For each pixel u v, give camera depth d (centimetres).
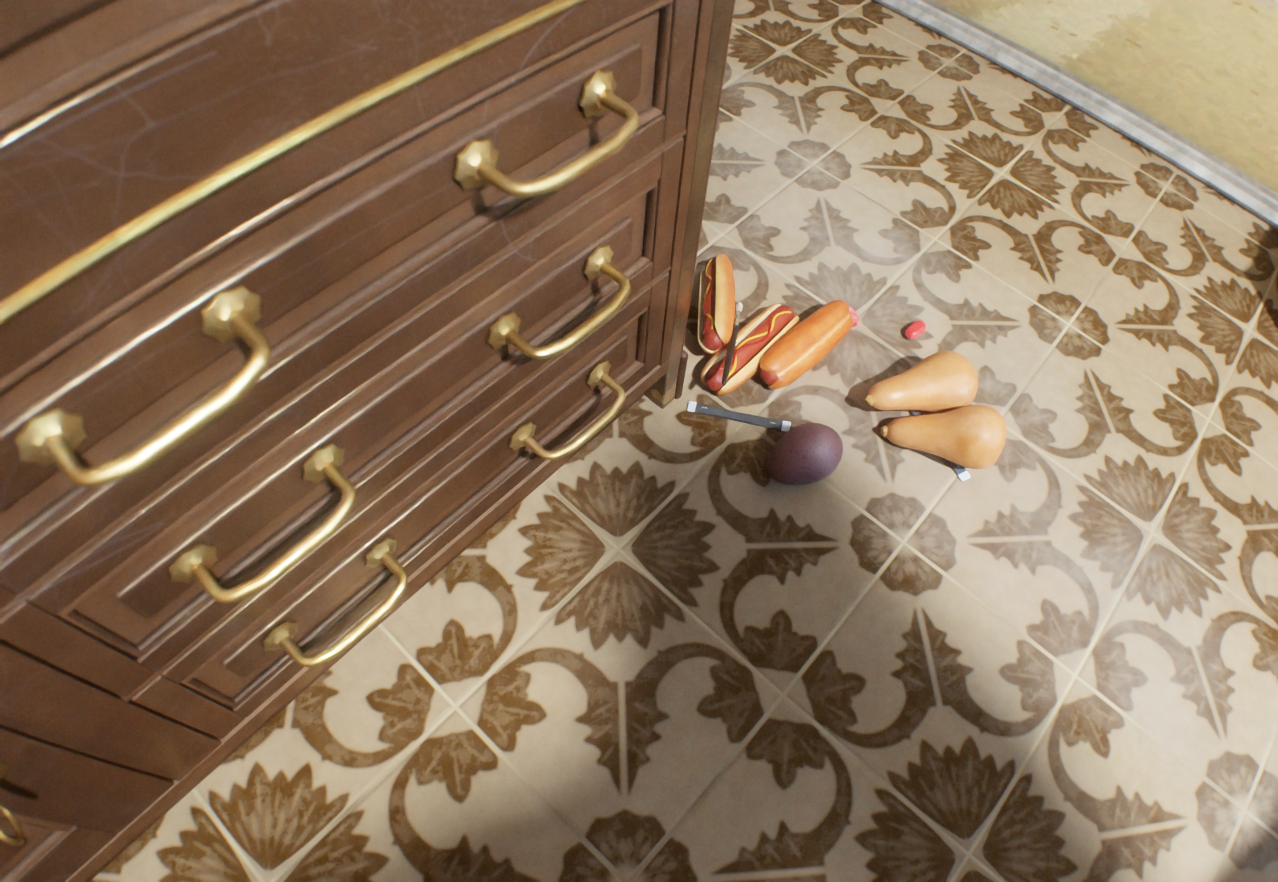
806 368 82.0
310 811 57.5
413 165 34.2
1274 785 63.0
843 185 101.5
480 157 35.7
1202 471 81.1
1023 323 90.6
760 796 60.9
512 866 56.8
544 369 54.9
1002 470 79.2
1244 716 66.5
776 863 58.2
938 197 101.8
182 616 40.1
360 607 55.5
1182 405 85.9
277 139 27.4
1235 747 64.8
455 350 45.2
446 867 56.3
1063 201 103.8
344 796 58.4
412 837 57.3
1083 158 109.8
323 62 26.9
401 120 31.4
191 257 27.8
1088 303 93.4
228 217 27.8
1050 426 82.7
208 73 23.7
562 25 35.0
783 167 102.6
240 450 36.0
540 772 60.7
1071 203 103.8
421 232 37.5
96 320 26.0
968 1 120.3
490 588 68.5
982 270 94.9
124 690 39.4
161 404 31.3
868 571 72.1
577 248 49.4
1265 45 95.1
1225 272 99.3
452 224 38.9
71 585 32.1
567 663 65.5
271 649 48.9
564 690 64.3
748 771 61.8
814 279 91.8
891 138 108.0
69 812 41.4
